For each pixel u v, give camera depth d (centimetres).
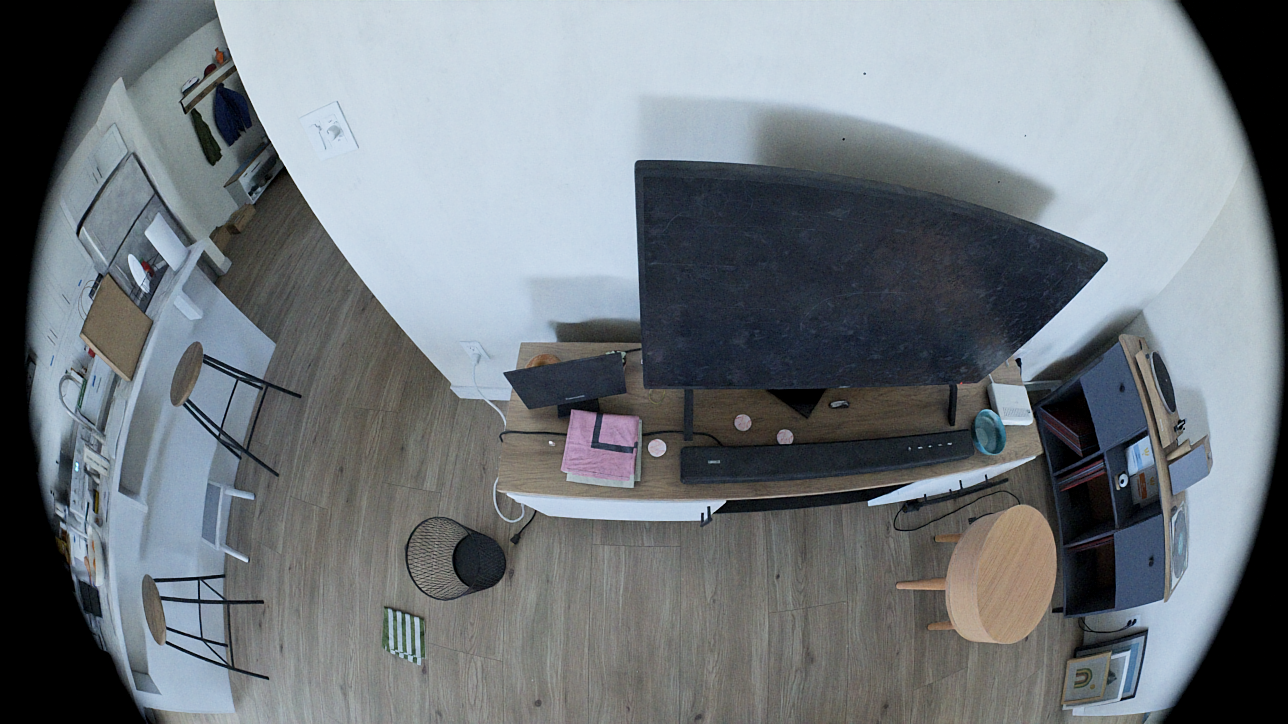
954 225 42.4
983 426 86.2
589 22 41.0
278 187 266.5
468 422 146.0
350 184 60.2
